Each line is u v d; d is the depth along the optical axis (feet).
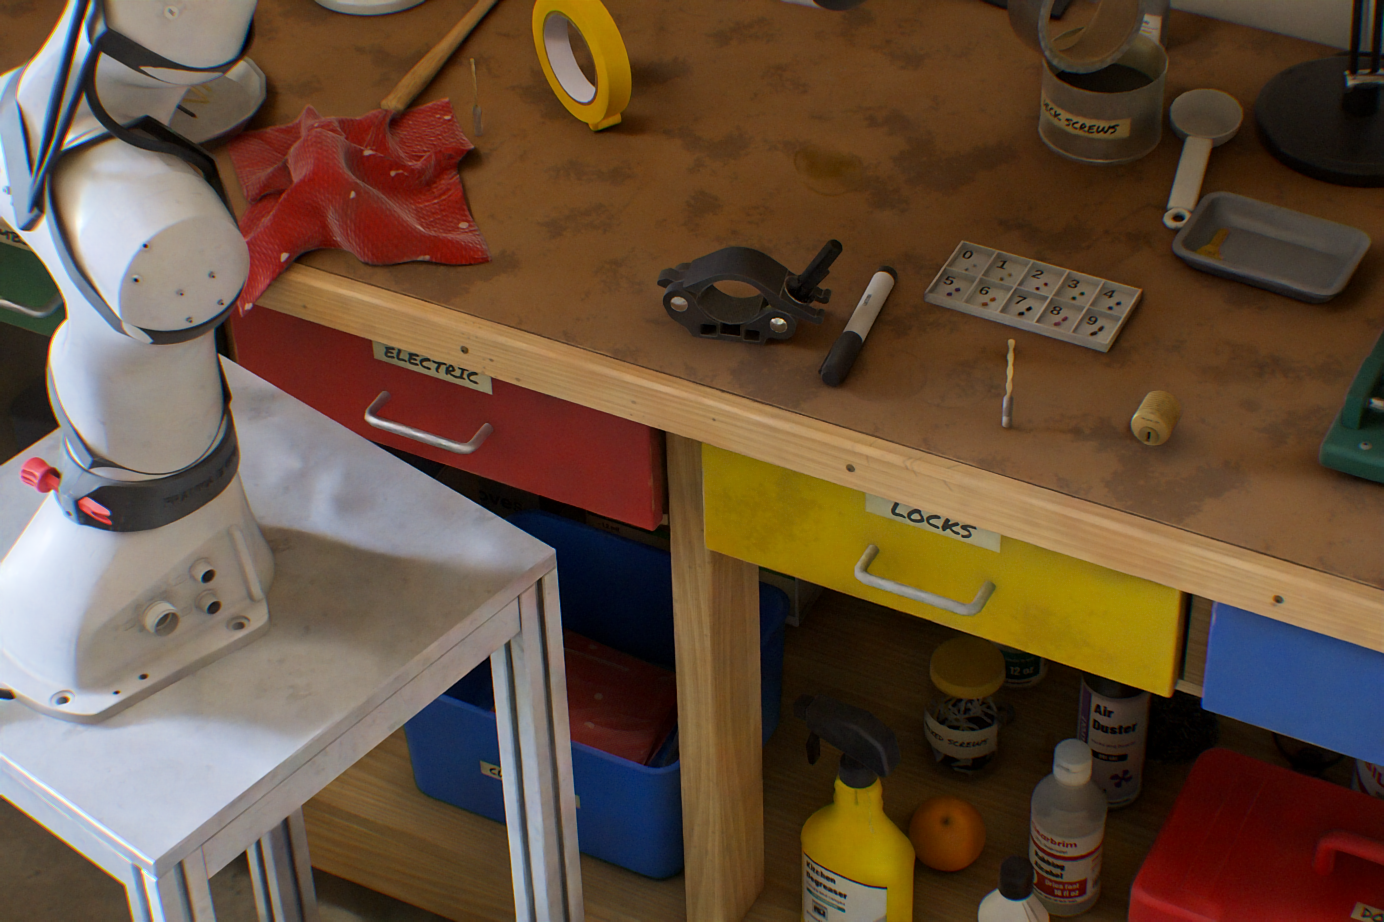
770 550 7.855
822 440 7.370
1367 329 7.617
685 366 7.577
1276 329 7.627
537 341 7.666
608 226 8.021
